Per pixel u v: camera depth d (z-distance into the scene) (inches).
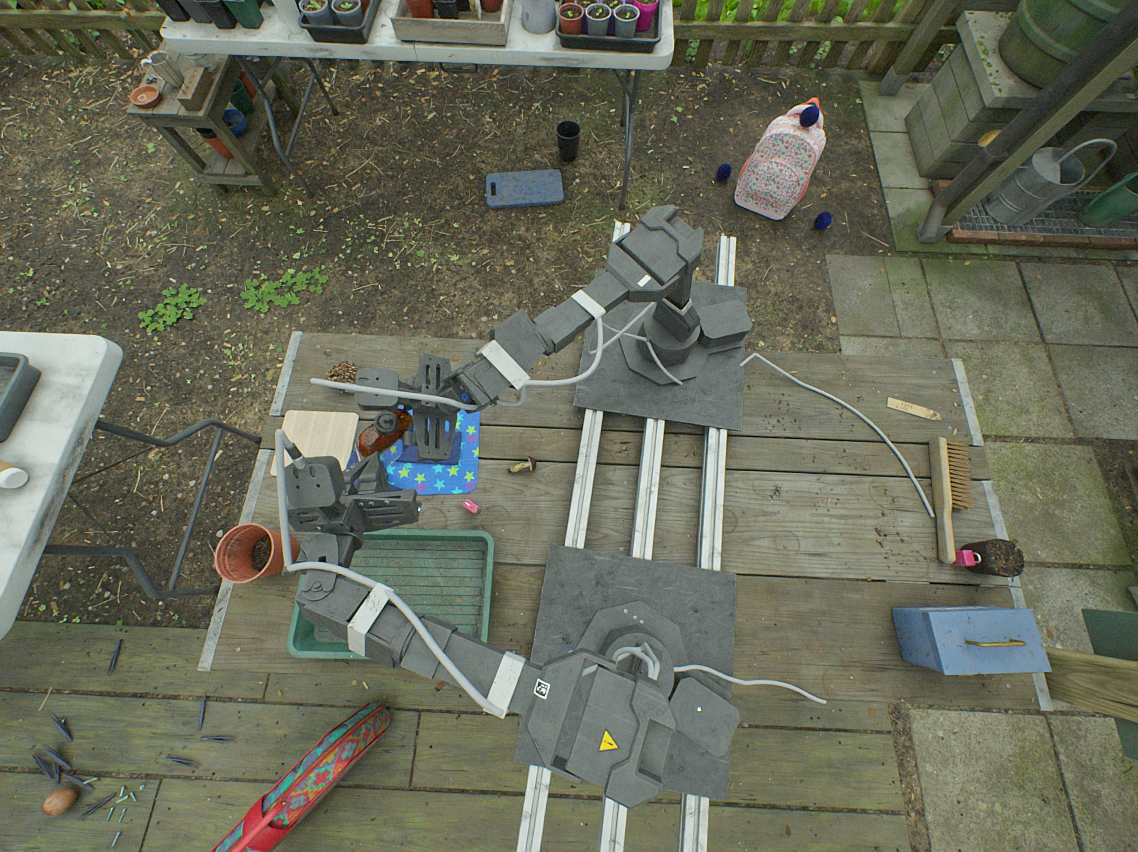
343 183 87.70
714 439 36.59
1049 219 83.82
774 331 77.69
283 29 58.64
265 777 56.44
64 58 99.16
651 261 22.46
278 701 59.12
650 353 37.05
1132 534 66.96
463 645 16.14
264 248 82.83
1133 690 27.98
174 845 54.10
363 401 19.31
